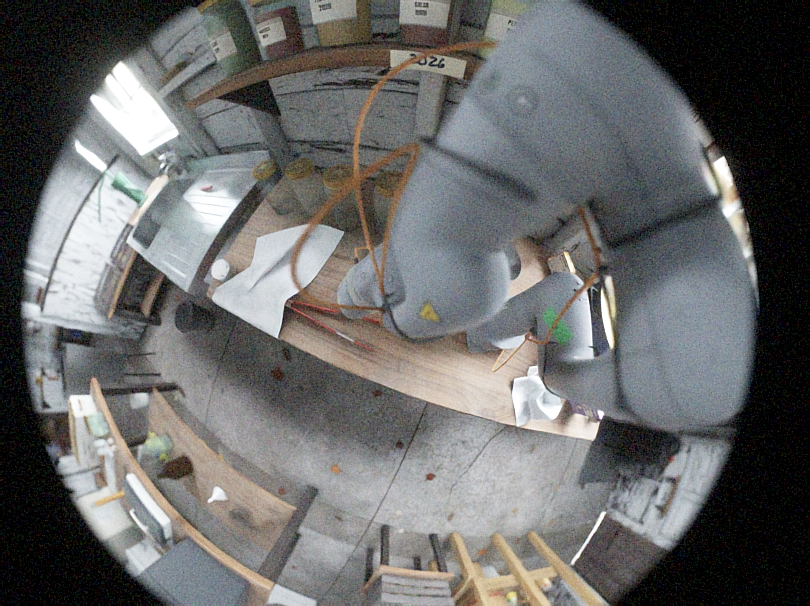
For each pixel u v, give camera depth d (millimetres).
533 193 53
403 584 460
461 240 94
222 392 1166
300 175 363
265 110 296
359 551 867
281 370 1231
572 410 391
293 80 289
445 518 965
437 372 424
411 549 880
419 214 99
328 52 103
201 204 525
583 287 92
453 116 55
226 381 1190
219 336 1273
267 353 1256
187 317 1135
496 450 1103
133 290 1018
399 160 540
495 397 409
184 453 770
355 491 1031
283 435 1117
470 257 99
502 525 910
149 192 611
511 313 292
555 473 1011
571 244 439
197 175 581
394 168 581
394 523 958
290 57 116
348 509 986
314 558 814
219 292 463
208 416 1106
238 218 531
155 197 585
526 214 63
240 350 1253
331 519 954
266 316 448
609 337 336
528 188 52
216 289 457
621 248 51
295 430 1132
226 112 376
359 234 506
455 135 57
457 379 420
